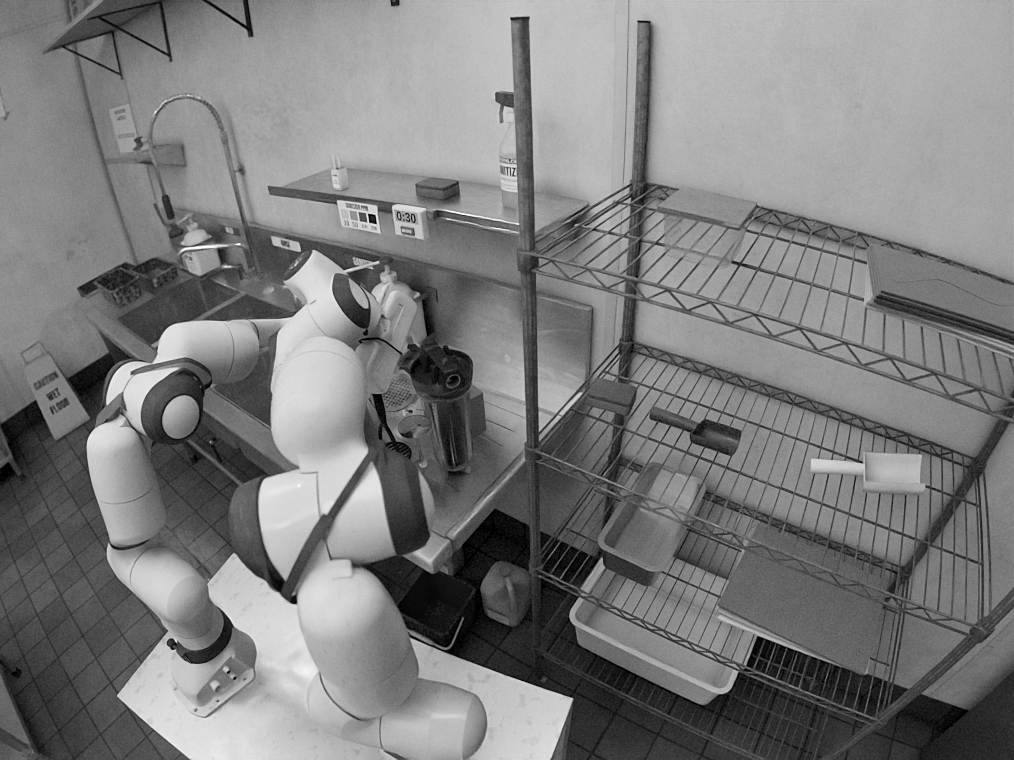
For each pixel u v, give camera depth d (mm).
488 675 1018
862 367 588
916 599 1205
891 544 1178
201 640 892
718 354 1217
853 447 1122
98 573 2004
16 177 2328
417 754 602
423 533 527
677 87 940
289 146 1677
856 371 1031
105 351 3257
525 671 1735
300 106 1542
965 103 648
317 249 1851
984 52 582
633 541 1325
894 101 724
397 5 1156
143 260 3168
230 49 1576
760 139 907
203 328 809
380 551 517
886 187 813
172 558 806
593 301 1343
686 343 1252
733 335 1168
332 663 478
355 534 499
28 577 1938
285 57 1458
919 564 1151
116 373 748
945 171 731
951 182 733
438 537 1121
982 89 617
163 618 784
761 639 1652
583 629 1428
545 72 1071
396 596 1989
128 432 712
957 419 932
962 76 628
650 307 1257
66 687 1543
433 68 1214
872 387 1025
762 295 1077
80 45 2268
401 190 1324
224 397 1543
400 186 1355
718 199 751
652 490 1447
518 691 988
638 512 1399
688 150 1001
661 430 1440
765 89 848
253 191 1945
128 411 711
